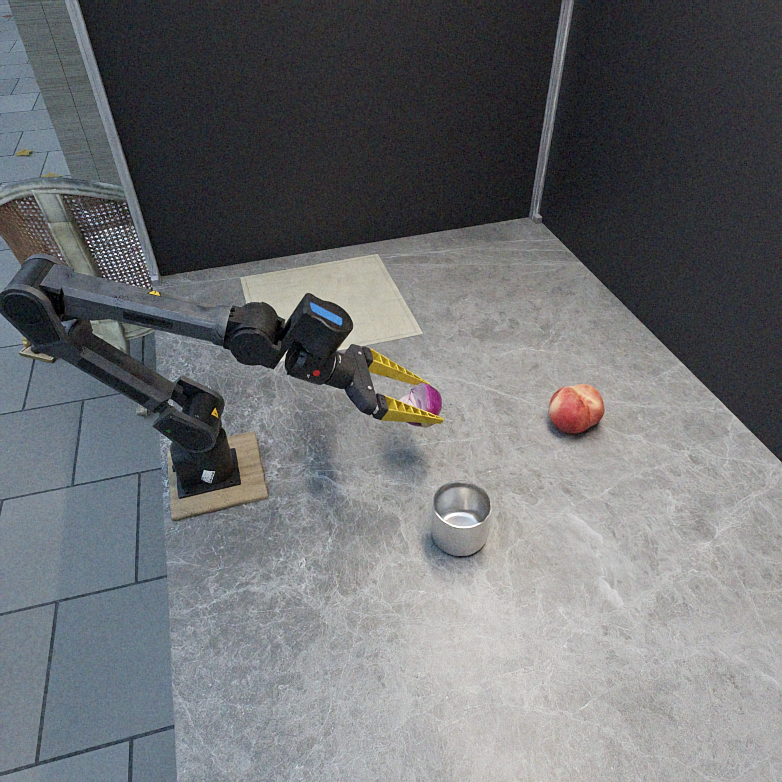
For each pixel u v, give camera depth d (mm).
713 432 1120
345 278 1493
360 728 764
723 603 880
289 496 1022
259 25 1227
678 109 1129
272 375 1241
